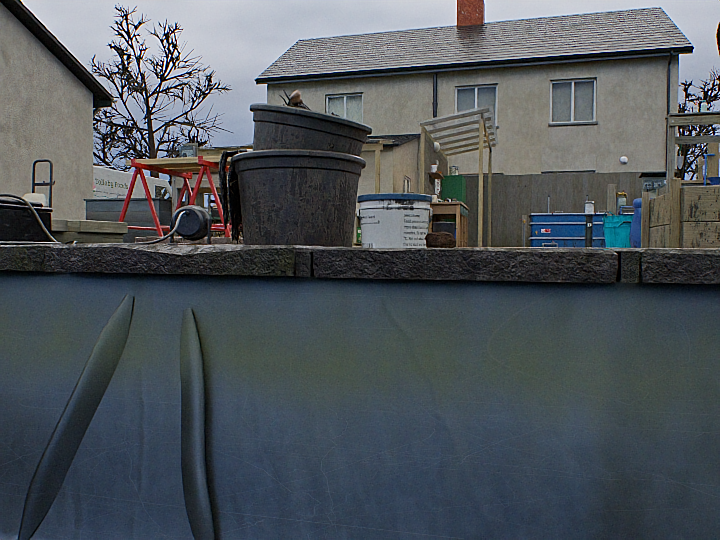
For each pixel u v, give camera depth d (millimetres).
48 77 7616
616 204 7404
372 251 815
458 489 749
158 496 834
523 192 13332
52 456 870
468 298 809
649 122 15051
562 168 15641
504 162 16031
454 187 12271
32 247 954
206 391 862
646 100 15054
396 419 791
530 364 772
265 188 1718
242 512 802
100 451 875
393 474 772
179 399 868
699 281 717
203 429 831
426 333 812
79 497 862
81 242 2109
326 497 783
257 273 849
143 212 6267
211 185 4312
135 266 897
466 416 772
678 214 3612
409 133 16698
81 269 920
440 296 818
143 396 883
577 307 774
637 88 15102
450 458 762
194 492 805
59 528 854
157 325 909
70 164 8018
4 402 941
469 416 771
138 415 876
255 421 834
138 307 924
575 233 11414
